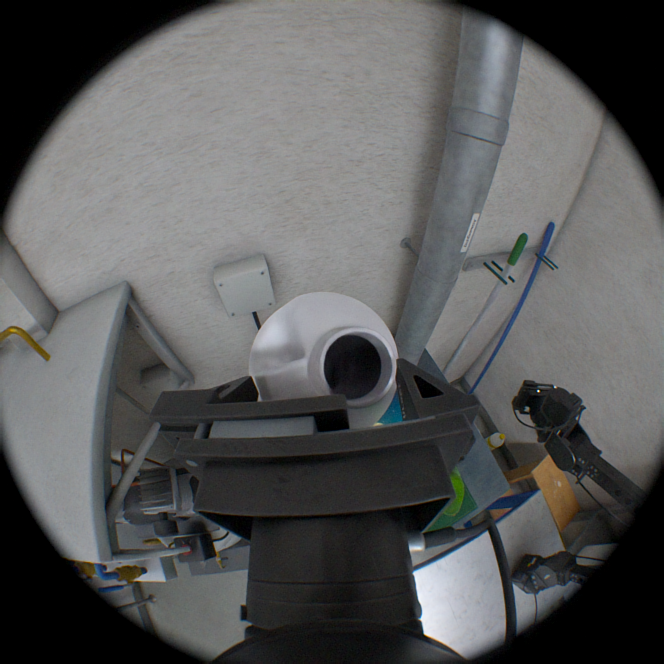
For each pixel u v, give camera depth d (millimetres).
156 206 265
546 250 739
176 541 455
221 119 218
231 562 787
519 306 880
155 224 283
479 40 117
